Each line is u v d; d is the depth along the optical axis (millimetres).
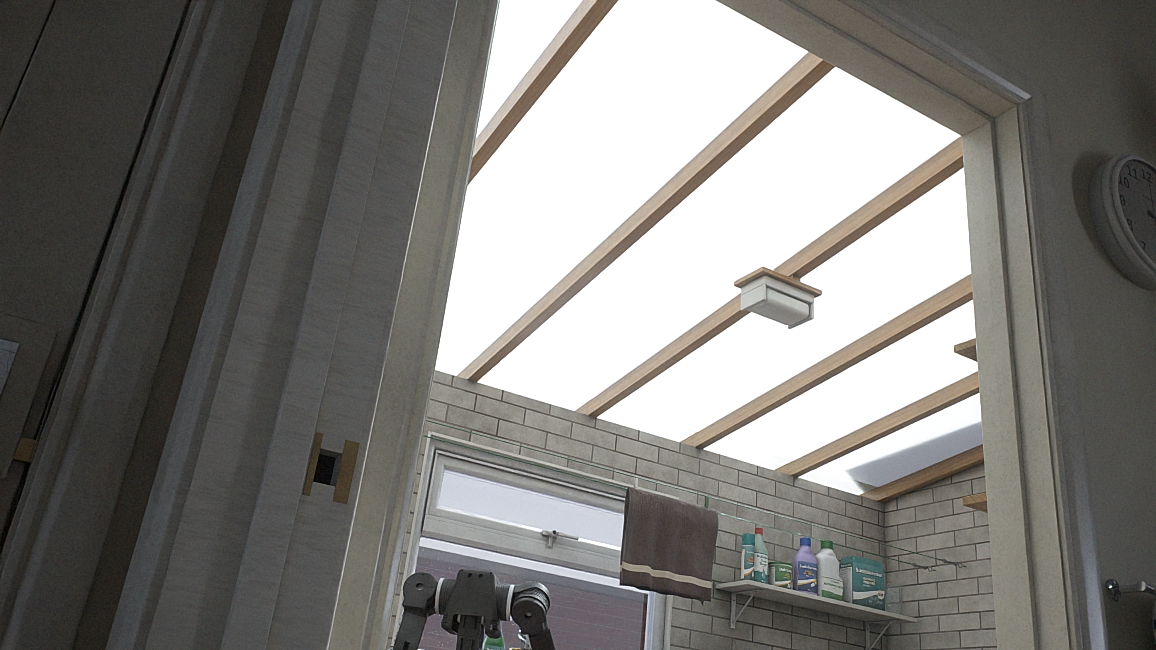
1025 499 1590
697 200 3038
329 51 916
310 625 749
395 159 917
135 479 867
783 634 4369
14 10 958
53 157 934
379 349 855
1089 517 1550
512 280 3445
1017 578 1550
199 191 958
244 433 768
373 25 940
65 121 950
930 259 3272
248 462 763
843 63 1802
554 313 3491
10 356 842
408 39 967
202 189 960
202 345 802
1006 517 1614
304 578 758
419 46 972
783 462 4731
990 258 1790
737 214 3092
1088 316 1767
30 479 824
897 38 1728
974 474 4535
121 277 904
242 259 815
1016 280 1740
